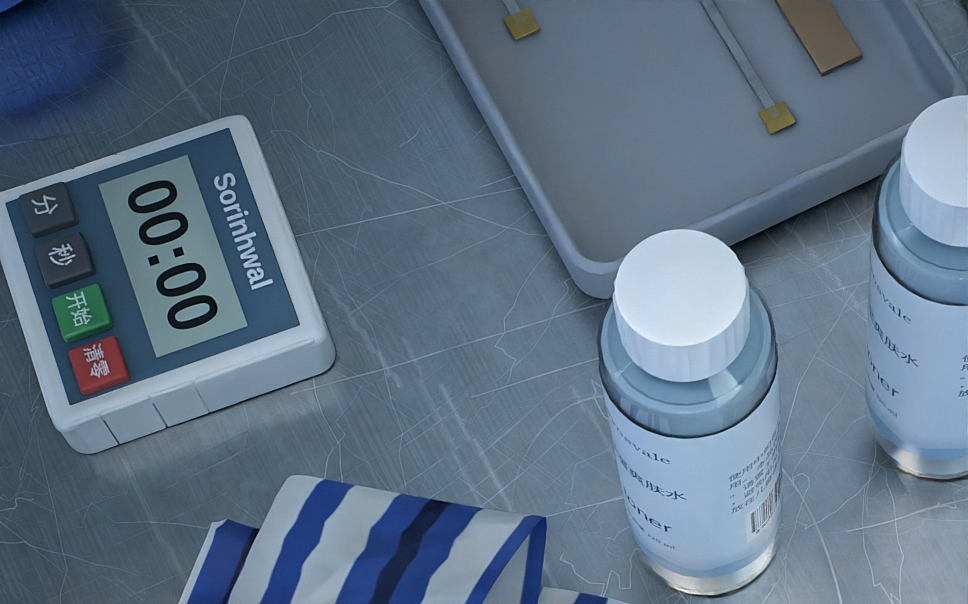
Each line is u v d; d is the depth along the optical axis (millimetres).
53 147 681
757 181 667
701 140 673
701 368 514
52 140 682
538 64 684
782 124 672
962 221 519
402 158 677
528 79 682
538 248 665
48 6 699
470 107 682
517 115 677
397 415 647
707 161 670
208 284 640
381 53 690
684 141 673
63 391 630
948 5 690
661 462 546
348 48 691
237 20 695
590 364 651
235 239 644
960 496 634
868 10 687
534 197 652
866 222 665
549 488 638
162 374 631
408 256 665
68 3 699
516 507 636
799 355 650
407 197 672
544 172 670
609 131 675
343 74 688
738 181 668
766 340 528
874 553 628
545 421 645
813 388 647
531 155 672
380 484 640
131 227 647
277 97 685
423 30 692
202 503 639
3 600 630
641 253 511
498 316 657
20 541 637
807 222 666
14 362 656
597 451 642
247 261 642
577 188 668
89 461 645
